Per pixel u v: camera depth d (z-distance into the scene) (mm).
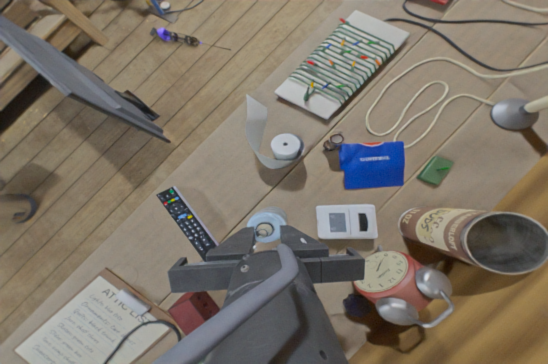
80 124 1280
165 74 1272
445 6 392
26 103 1318
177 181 396
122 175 1233
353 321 354
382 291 249
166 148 1230
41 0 1135
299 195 379
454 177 364
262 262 115
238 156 393
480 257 273
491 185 359
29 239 1237
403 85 384
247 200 384
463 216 250
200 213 388
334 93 375
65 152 1270
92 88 858
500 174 359
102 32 1262
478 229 305
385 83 387
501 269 235
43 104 1309
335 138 328
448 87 378
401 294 238
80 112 1287
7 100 1177
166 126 1242
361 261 139
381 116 382
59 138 1281
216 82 1246
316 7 1247
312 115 390
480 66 378
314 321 74
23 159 1285
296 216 376
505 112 353
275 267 108
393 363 285
